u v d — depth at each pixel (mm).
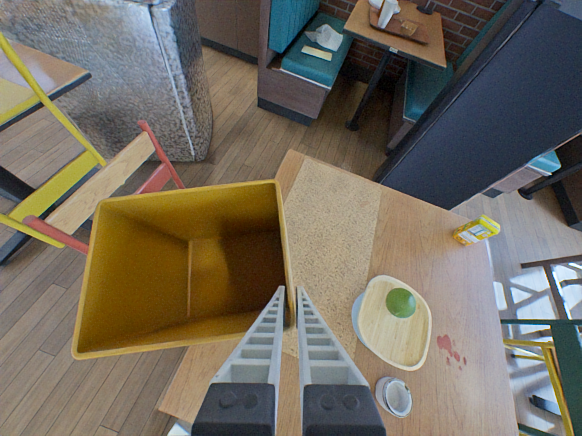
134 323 168
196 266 265
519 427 701
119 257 161
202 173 1552
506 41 830
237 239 275
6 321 978
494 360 549
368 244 641
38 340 967
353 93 2436
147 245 194
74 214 496
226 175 1582
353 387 66
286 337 485
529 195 2118
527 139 965
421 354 458
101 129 1230
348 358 79
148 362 1000
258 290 255
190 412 401
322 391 65
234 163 1649
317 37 1821
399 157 1367
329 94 2338
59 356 954
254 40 2104
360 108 1942
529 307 1517
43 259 1119
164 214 184
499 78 891
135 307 171
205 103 1450
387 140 2113
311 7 1922
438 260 664
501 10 1776
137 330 170
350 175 769
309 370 73
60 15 805
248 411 58
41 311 1017
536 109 888
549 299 1581
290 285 131
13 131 1437
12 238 1085
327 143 1952
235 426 55
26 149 1393
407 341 472
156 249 207
